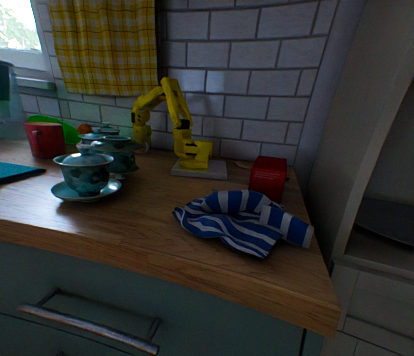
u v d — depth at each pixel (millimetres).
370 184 732
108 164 437
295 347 302
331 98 720
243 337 323
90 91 866
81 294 401
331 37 681
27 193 460
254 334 316
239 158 850
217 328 333
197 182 586
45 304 435
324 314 257
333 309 252
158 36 775
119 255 326
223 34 748
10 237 377
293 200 515
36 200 434
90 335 425
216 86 798
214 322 332
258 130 800
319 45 689
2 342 504
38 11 917
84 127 942
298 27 690
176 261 298
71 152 786
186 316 345
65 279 401
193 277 298
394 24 422
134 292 364
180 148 692
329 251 482
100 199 452
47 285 419
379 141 390
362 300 468
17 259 419
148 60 773
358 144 434
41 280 419
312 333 288
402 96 367
